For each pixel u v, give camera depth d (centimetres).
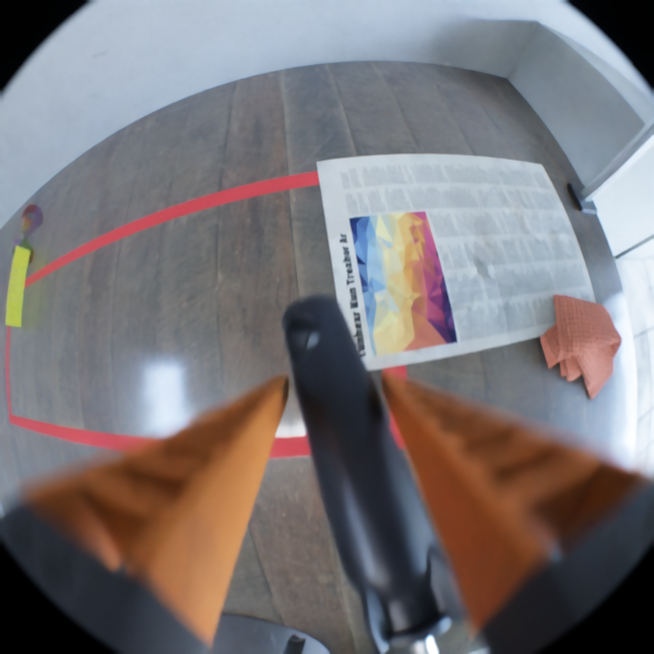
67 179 43.4
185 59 40.6
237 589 24.8
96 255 36.4
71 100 33.6
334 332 9.8
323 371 8.9
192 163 38.1
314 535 26.6
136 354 32.4
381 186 34.5
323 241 33.5
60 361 33.2
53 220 40.7
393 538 5.7
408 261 32.3
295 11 33.9
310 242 33.5
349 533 6.1
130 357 32.3
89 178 41.6
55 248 38.5
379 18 36.7
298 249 33.5
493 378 29.0
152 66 38.4
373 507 6.3
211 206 35.8
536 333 29.4
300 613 23.5
